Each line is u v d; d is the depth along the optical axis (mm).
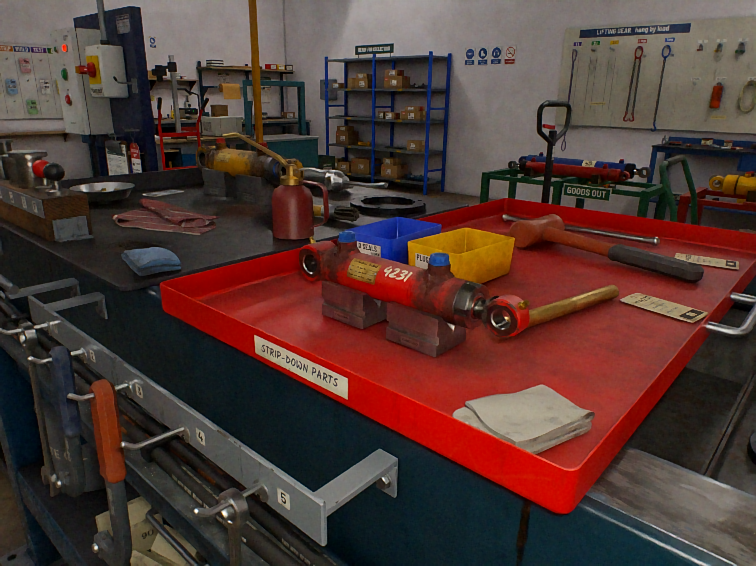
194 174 1673
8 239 1233
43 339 1112
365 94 8201
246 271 812
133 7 1578
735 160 5286
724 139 5305
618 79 5776
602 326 690
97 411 617
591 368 582
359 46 7502
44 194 1032
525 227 1014
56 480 782
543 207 1290
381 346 627
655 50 5481
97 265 878
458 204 1416
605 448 405
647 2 5465
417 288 601
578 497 380
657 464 432
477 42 6797
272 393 632
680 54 5345
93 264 882
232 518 468
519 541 437
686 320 703
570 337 657
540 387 505
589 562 397
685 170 2666
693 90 5344
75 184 1426
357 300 660
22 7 6304
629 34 5603
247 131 6282
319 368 518
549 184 3078
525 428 439
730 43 5056
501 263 856
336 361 590
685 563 348
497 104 6816
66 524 1214
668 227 1118
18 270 1237
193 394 774
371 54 7948
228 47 8357
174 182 1630
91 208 1310
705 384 864
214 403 737
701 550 350
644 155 5823
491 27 6629
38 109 6648
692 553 348
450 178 7542
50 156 6883
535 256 991
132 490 1323
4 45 6244
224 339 627
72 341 751
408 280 612
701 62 5244
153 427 825
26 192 1051
